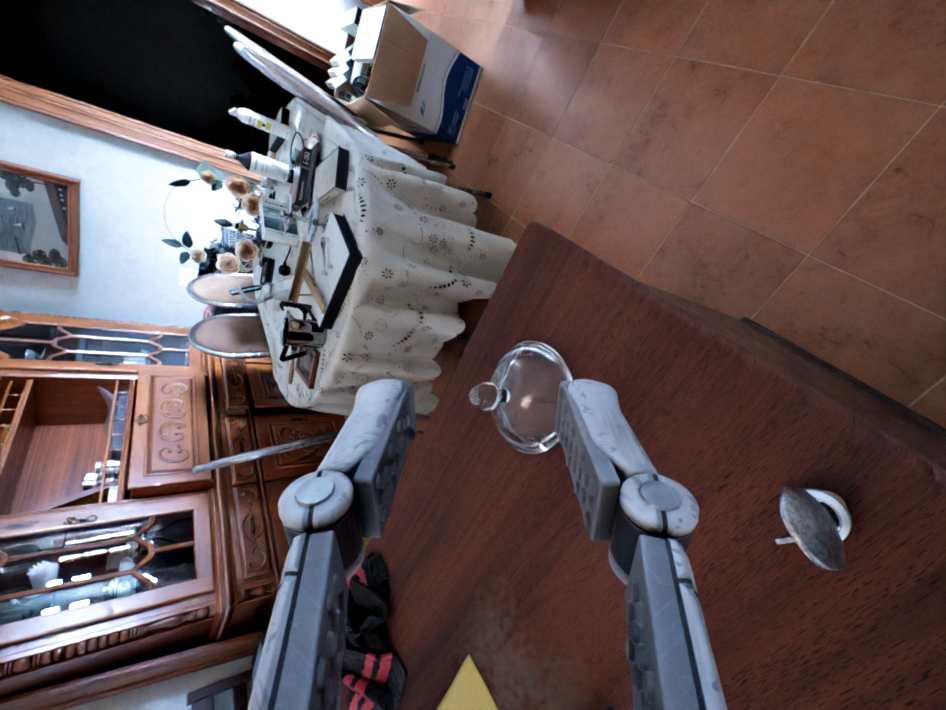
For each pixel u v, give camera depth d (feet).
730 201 3.459
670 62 3.962
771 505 0.840
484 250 4.112
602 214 4.440
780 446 0.836
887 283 2.681
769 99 3.287
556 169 5.002
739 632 0.866
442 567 1.685
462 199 4.110
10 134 6.385
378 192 3.528
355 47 5.833
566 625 1.202
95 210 7.483
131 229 7.931
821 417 0.789
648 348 1.071
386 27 5.337
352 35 6.375
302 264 3.917
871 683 0.708
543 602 1.273
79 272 7.932
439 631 1.669
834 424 0.774
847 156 2.885
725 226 3.475
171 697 5.387
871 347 2.719
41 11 14.632
